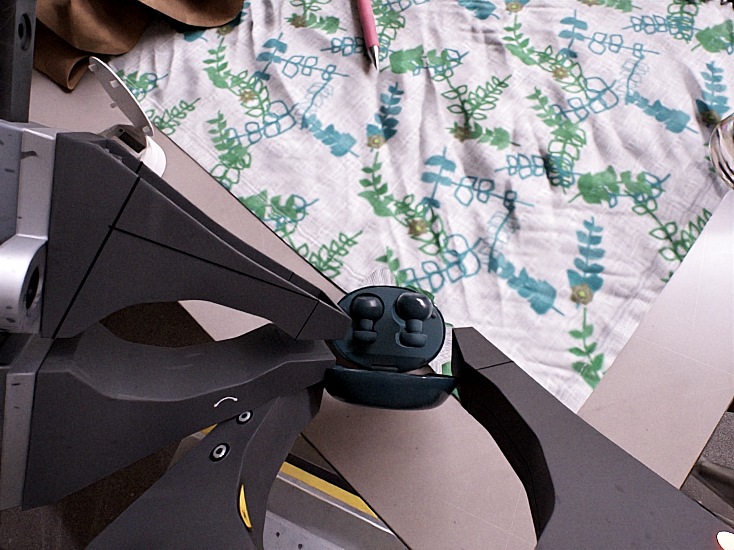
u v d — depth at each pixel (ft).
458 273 0.538
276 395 0.326
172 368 0.297
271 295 0.272
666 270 0.529
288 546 1.100
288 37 0.689
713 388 0.482
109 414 0.237
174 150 0.628
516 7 0.693
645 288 0.522
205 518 0.228
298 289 0.285
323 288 0.544
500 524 0.445
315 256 0.556
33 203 0.168
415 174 0.591
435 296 0.529
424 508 0.453
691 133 0.595
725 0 0.665
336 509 1.153
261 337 0.355
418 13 0.697
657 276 0.527
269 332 0.361
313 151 0.613
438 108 0.629
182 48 0.693
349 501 1.230
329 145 0.615
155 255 0.208
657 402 0.480
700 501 2.423
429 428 0.481
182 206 0.269
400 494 0.459
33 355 0.213
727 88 0.620
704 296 0.519
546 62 0.649
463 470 0.464
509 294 0.526
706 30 0.655
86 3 0.605
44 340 0.229
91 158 0.171
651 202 0.561
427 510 0.453
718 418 0.471
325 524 1.142
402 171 0.593
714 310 0.513
